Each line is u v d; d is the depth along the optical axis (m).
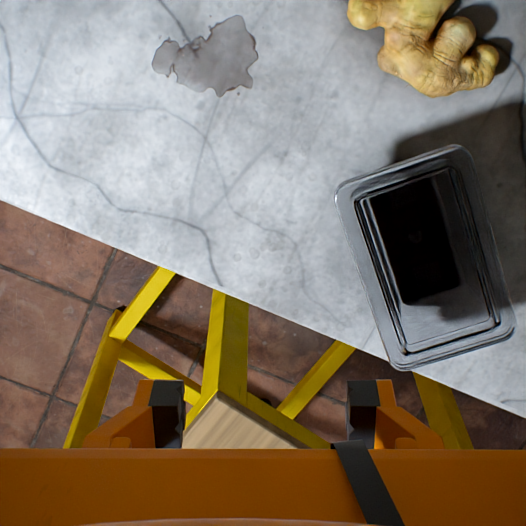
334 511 0.209
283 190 0.736
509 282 0.773
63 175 0.730
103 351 1.582
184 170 0.729
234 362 0.885
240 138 0.718
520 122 0.713
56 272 1.731
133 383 1.838
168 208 0.743
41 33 0.683
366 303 0.781
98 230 0.751
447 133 0.717
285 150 0.722
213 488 0.217
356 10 0.654
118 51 0.688
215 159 0.725
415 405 1.863
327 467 0.223
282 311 0.783
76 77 0.697
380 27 0.682
